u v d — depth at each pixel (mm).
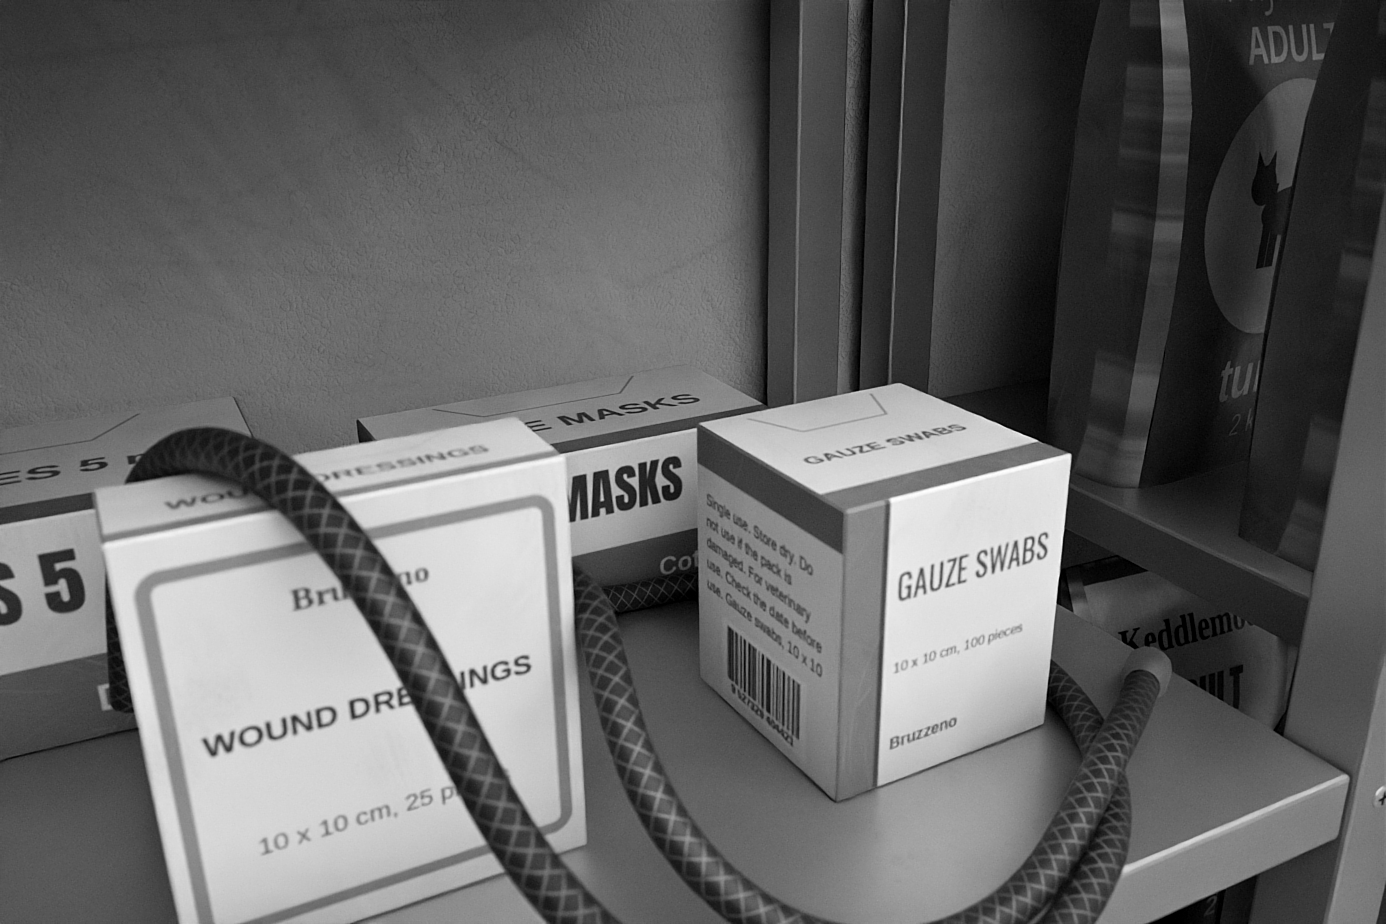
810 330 801
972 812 462
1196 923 949
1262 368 654
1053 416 782
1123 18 681
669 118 769
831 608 444
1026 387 930
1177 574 690
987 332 943
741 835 452
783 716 491
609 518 600
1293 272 629
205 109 649
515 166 734
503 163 730
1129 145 699
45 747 508
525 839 332
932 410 520
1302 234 621
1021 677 498
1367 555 458
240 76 651
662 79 759
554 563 404
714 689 542
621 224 777
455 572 388
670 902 420
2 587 481
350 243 705
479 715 409
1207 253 699
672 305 812
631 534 609
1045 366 981
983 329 940
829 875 431
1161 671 517
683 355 828
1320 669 486
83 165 632
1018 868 433
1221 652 866
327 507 343
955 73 855
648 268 795
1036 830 452
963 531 455
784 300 800
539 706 419
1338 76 588
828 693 458
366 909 413
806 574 455
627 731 383
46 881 435
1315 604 482
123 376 672
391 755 399
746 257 826
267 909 396
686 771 489
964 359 941
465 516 384
